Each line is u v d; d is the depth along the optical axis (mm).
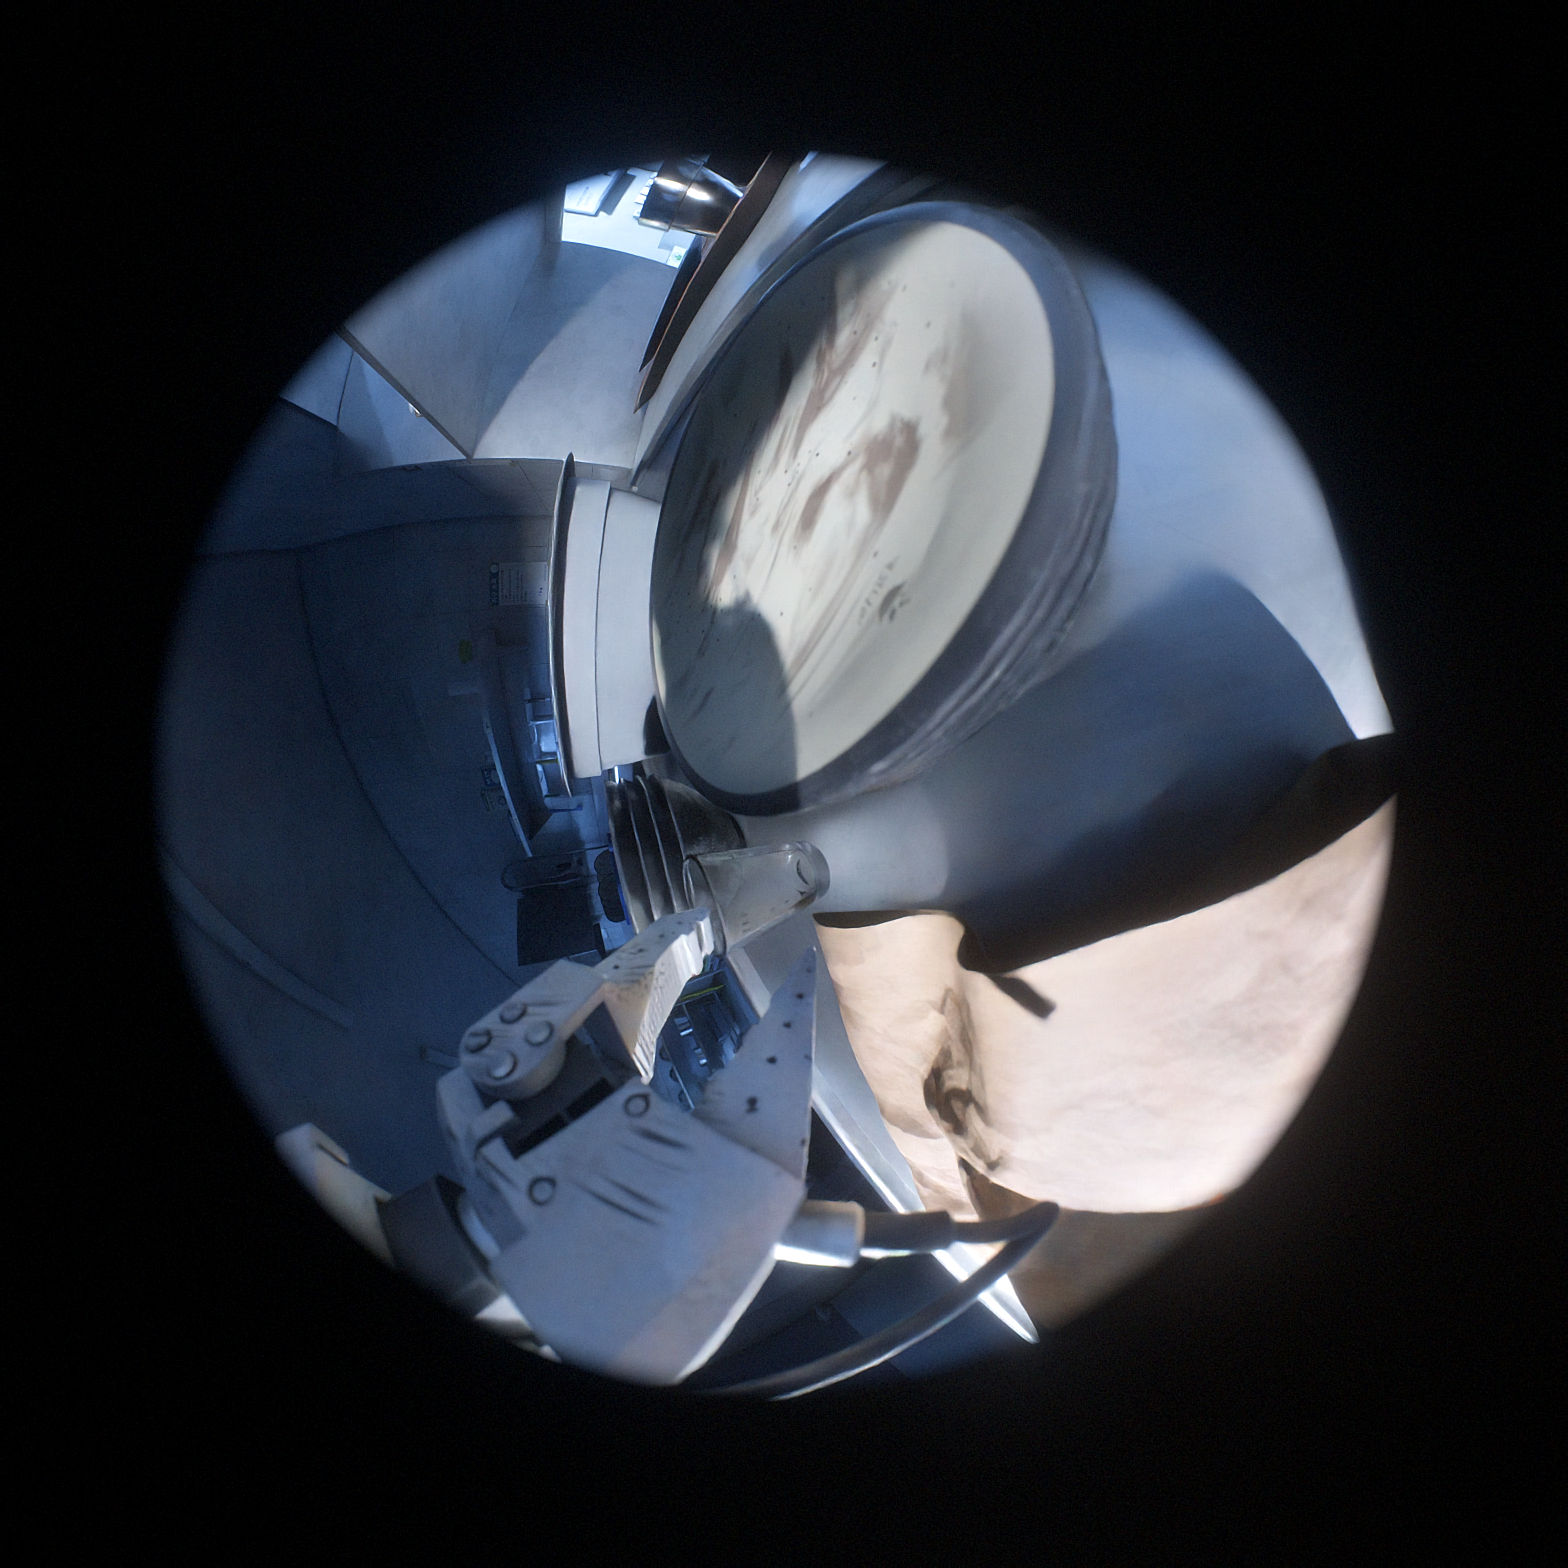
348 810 712
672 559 157
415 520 495
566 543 171
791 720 80
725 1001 3527
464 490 416
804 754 67
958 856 85
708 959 2824
